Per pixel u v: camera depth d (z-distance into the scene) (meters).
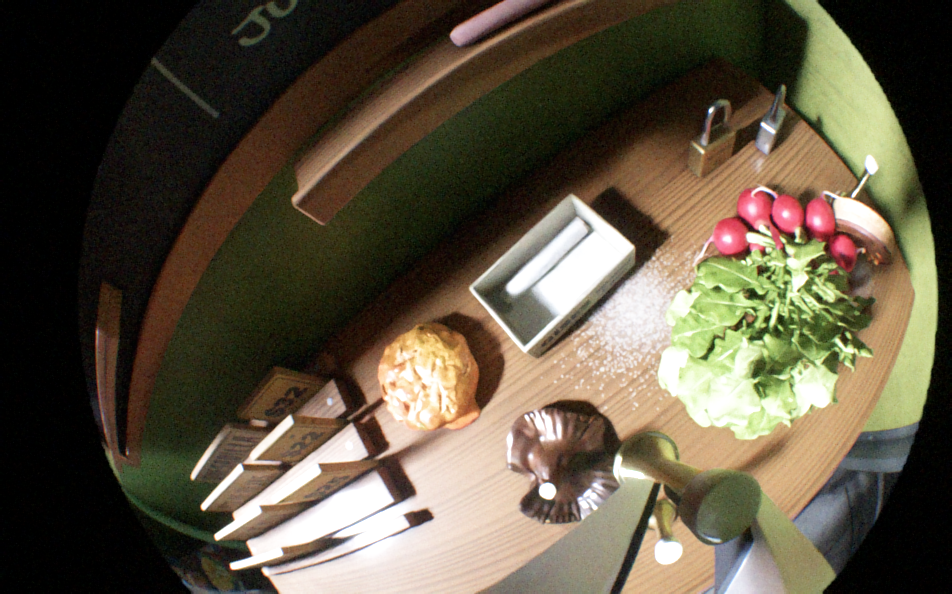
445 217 0.309
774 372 0.138
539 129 0.284
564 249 0.272
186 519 0.445
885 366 0.159
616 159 0.295
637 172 0.286
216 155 0.122
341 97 0.142
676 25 0.238
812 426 0.185
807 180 0.232
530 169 0.320
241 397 0.314
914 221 0.166
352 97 0.145
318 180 0.125
